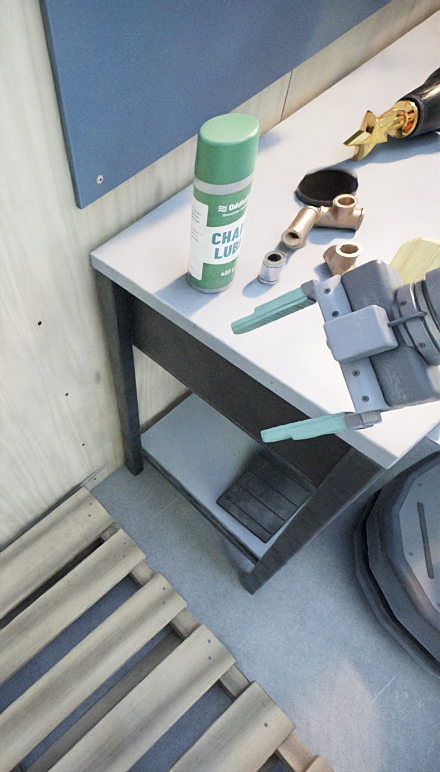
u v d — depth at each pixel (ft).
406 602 3.067
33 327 2.574
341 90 2.715
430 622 2.931
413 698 3.333
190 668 3.291
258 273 2.059
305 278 1.985
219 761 2.986
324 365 1.729
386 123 2.184
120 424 4.129
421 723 3.257
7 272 2.205
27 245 2.175
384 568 3.237
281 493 3.629
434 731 3.225
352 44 2.719
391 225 2.048
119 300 2.571
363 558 3.574
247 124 1.523
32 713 3.344
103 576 3.773
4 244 2.089
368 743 3.252
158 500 4.525
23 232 2.112
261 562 3.164
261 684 3.542
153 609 3.555
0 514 3.806
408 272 1.675
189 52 1.989
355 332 1.047
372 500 3.795
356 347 1.045
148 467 4.744
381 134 2.219
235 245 1.849
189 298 2.064
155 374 3.916
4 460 3.295
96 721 3.572
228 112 2.368
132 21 1.743
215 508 3.793
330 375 1.700
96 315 2.864
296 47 2.378
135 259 2.286
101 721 3.230
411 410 1.563
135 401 3.544
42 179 1.993
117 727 3.192
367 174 2.267
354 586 3.771
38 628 3.656
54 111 1.827
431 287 0.979
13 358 2.638
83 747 3.171
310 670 3.528
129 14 1.719
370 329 1.024
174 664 3.325
